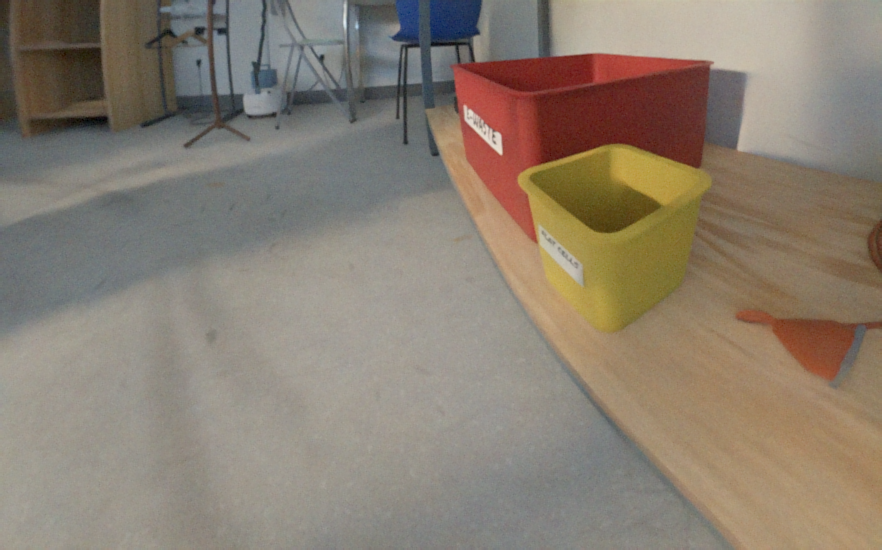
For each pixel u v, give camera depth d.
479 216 0.415
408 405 0.185
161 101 0.816
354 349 0.242
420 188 0.808
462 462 0.131
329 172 0.798
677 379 0.153
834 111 0.483
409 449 0.130
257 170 0.666
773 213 0.378
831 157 0.480
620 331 0.213
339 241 0.485
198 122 0.885
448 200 0.761
